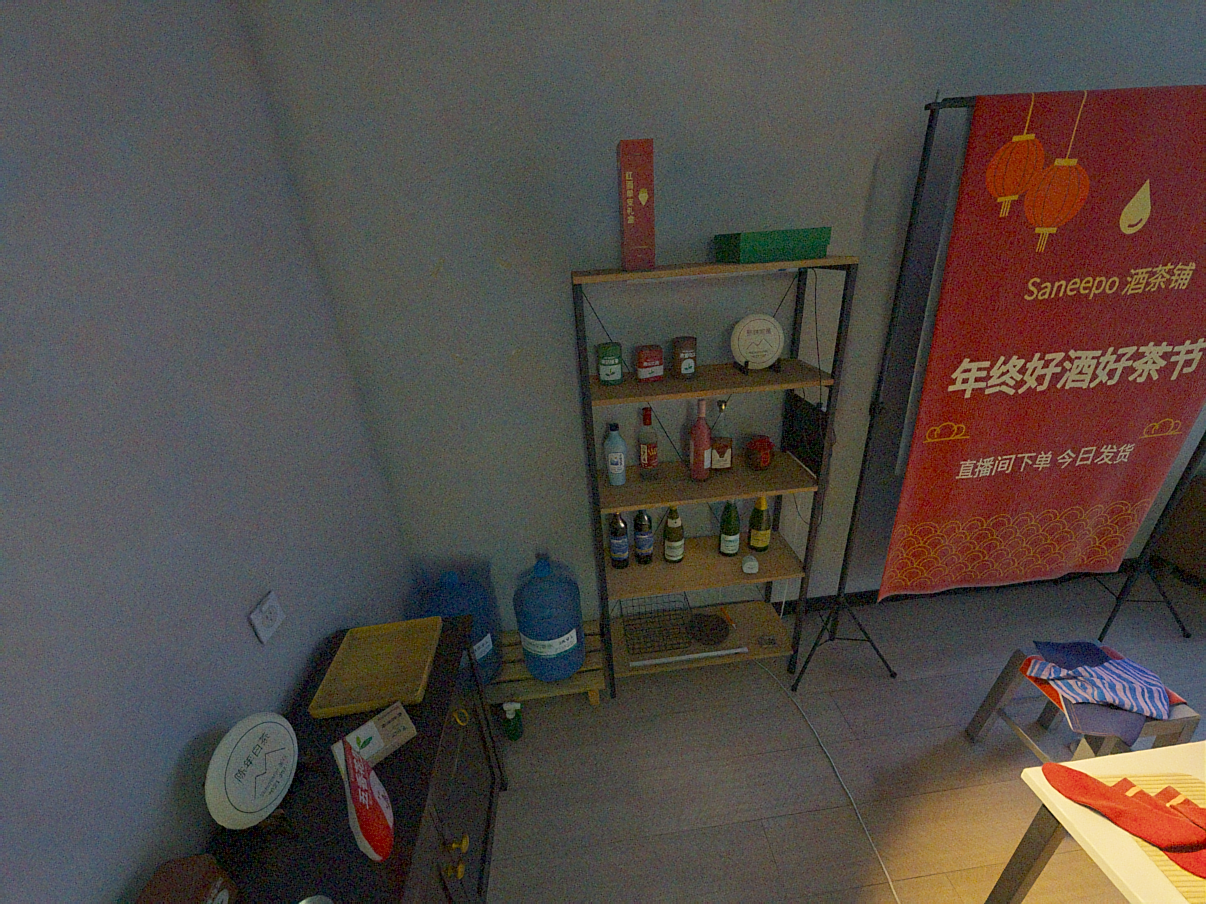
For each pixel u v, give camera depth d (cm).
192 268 92.8
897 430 187.3
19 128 65.0
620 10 123.5
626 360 163.6
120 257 77.9
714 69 131.0
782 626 199.7
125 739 71.2
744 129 137.8
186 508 86.0
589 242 146.4
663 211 144.9
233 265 104.4
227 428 97.9
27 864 58.0
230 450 98.2
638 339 161.0
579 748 170.4
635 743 170.8
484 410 166.0
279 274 120.9
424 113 128.4
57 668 63.2
